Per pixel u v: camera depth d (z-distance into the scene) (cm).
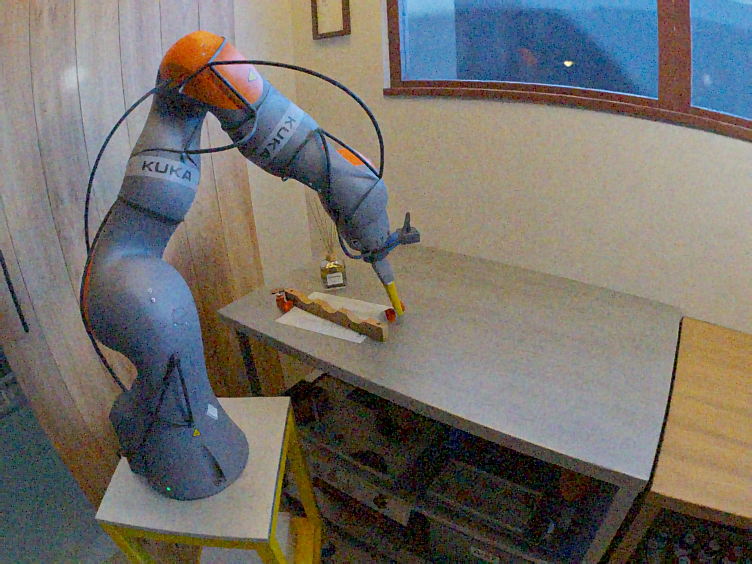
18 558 106.7
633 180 101.2
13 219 79.6
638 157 98.0
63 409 100.3
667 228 100.4
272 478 80.4
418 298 116.2
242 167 137.9
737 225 87.9
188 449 72.8
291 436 104.2
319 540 117.4
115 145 99.4
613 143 100.4
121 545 70.9
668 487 59.2
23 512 128.0
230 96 66.6
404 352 95.5
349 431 126.5
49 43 72.8
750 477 55.9
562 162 110.8
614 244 111.2
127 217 63.1
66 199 91.5
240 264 147.4
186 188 67.2
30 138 77.9
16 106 71.7
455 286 121.2
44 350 93.5
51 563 110.3
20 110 73.0
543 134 110.6
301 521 122.1
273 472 81.8
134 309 59.3
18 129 74.2
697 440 66.8
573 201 113.5
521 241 127.7
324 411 134.4
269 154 76.8
